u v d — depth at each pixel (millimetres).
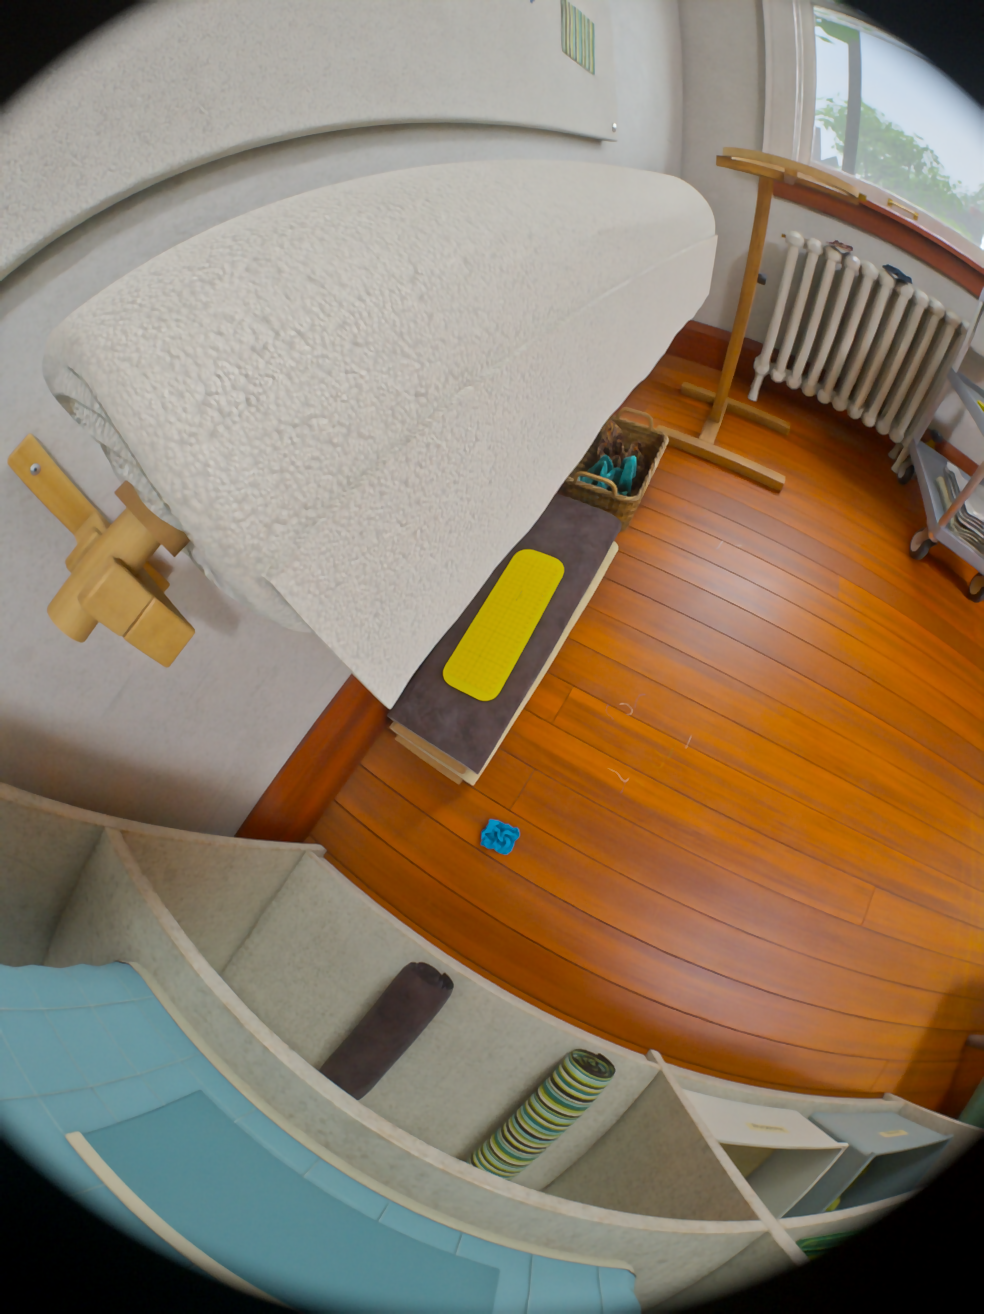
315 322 100
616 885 553
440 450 157
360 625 164
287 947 470
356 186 111
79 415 86
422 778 675
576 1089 293
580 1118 299
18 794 152
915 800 501
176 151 89
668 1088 282
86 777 253
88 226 90
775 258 812
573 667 751
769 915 479
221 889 394
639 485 967
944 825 451
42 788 207
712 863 546
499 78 192
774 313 878
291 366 98
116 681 268
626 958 489
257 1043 147
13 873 135
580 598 724
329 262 99
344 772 664
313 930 486
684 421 1106
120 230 112
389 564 163
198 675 354
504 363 166
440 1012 417
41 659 195
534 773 662
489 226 136
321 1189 64
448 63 149
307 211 98
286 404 100
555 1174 235
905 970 328
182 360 78
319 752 576
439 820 637
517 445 211
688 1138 175
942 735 545
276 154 155
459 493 185
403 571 174
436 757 611
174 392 78
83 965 123
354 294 106
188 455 84
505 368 167
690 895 525
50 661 203
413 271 117
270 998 422
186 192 129
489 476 201
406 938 478
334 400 111
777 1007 385
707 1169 114
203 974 173
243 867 424
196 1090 96
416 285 119
